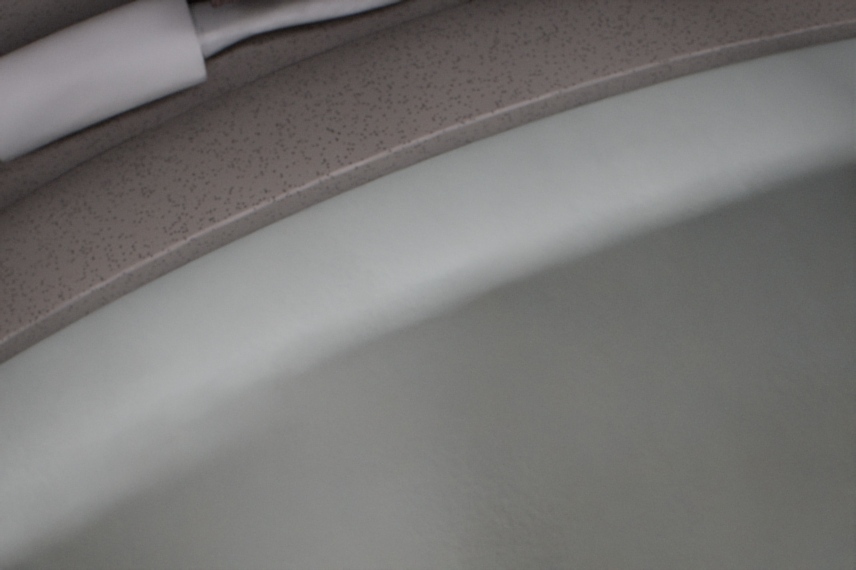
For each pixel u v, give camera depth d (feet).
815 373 1.214
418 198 1.360
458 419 1.251
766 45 1.345
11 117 1.074
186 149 1.377
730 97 1.360
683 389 1.228
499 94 1.333
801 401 1.205
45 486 1.303
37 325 1.331
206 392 1.309
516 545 1.196
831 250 1.263
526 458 1.226
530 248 1.313
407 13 1.391
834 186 1.294
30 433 1.332
